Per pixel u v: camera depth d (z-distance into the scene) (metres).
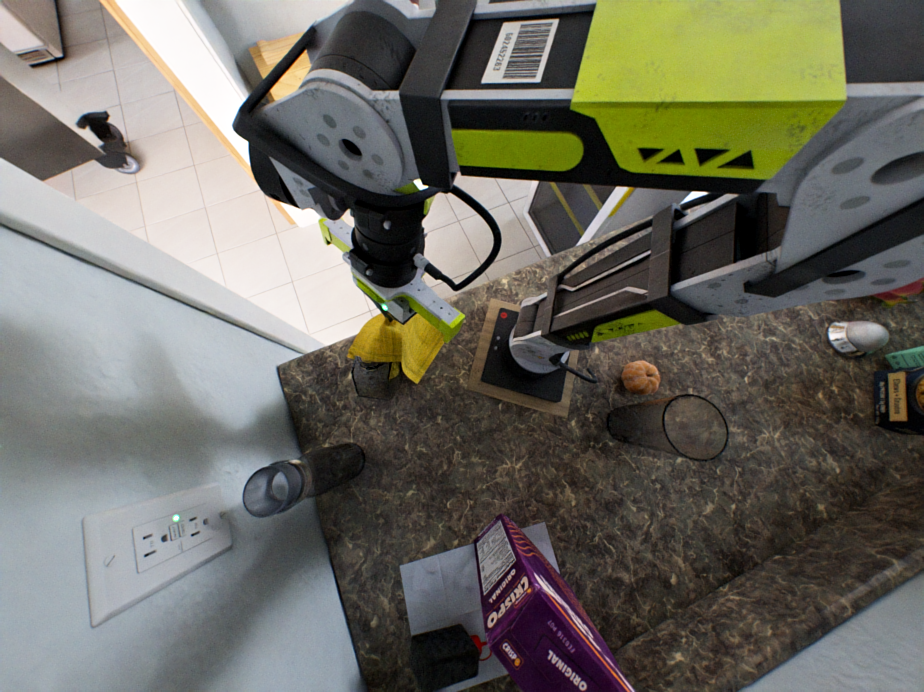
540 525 0.451
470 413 0.494
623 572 0.437
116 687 0.181
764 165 0.099
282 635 0.307
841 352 0.529
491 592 0.295
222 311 0.410
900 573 0.357
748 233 0.174
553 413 0.488
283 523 0.375
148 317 0.308
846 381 0.522
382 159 0.143
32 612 0.163
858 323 0.517
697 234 0.186
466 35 0.126
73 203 0.267
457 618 0.418
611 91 0.096
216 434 0.330
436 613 0.419
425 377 0.509
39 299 0.224
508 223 1.672
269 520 0.354
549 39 0.115
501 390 0.497
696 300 0.187
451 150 0.133
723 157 0.100
